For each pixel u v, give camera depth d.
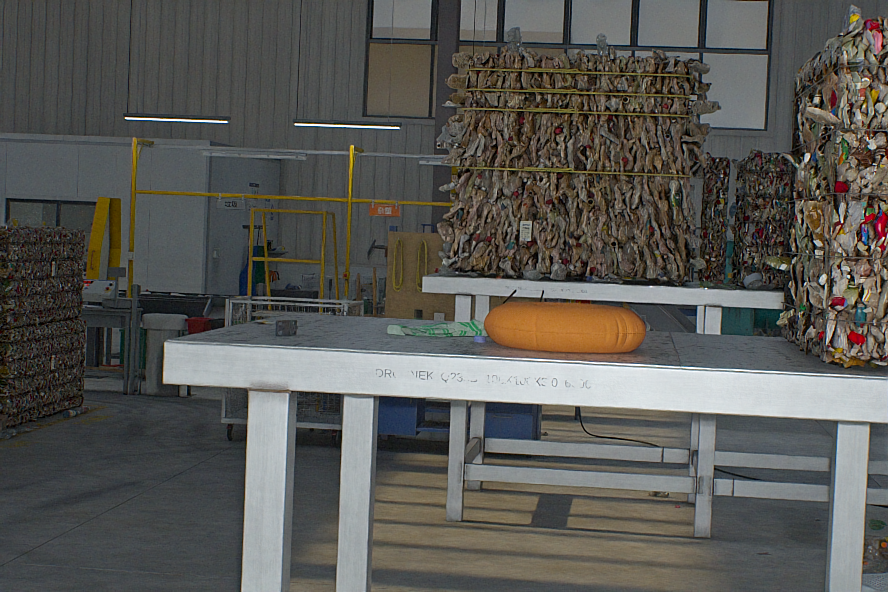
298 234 25.120
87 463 11.968
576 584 8.541
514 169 10.277
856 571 5.025
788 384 3.748
